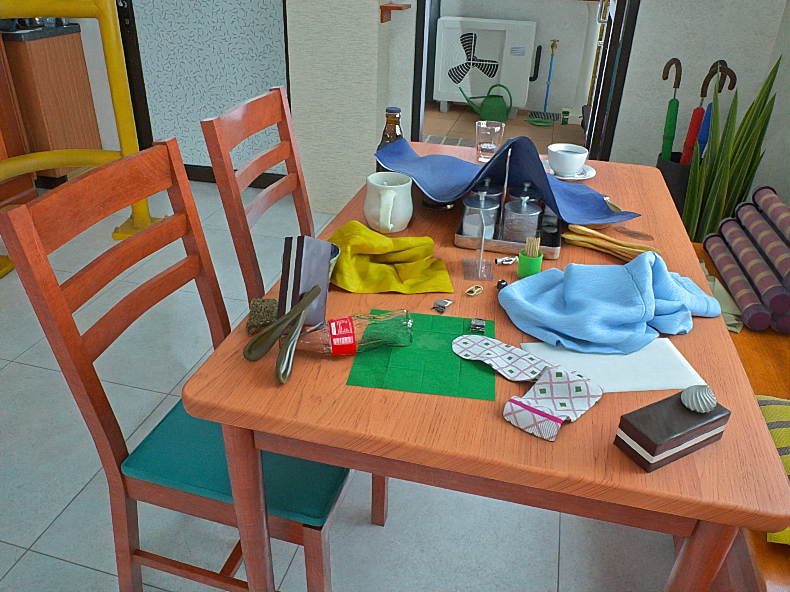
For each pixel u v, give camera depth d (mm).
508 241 1085
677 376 789
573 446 672
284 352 751
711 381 783
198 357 2063
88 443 1689
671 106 2587
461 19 5037
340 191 3135
